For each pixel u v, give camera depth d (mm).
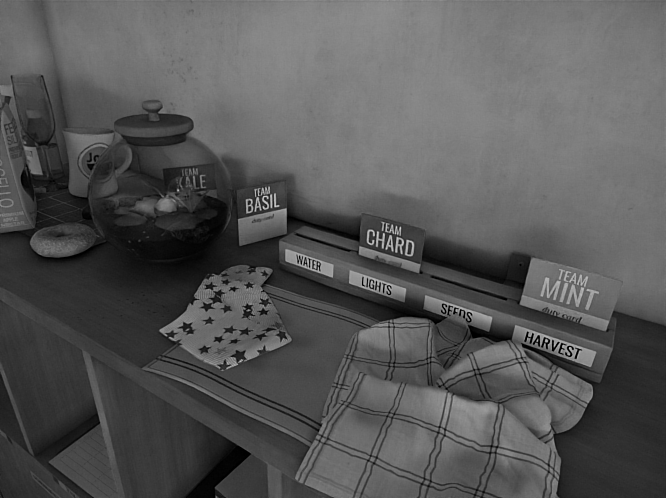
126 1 883
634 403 460
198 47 829
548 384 449
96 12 939
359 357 504
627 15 497
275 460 403
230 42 788
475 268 696
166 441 735
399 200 724
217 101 851
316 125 756
